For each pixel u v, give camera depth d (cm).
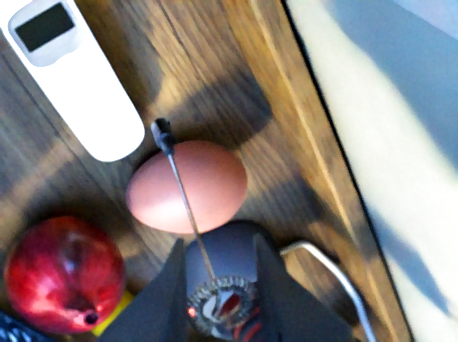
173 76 41.6
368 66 28.8
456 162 25.5
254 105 45.3
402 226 38.7
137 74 40.5
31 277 36.9
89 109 36.6
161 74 41.2
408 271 43.9
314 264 55.7
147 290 21.4
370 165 37.7
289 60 35.8
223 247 47.0
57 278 36.9
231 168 40.7
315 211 52.6
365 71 29.5
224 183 39.9
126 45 39.3
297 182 50.3
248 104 45.0
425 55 22.8
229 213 40.6
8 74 36.9
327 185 42.3
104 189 43.1
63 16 32.3
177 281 22.3
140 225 45.7
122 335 18.7
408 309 51.6
